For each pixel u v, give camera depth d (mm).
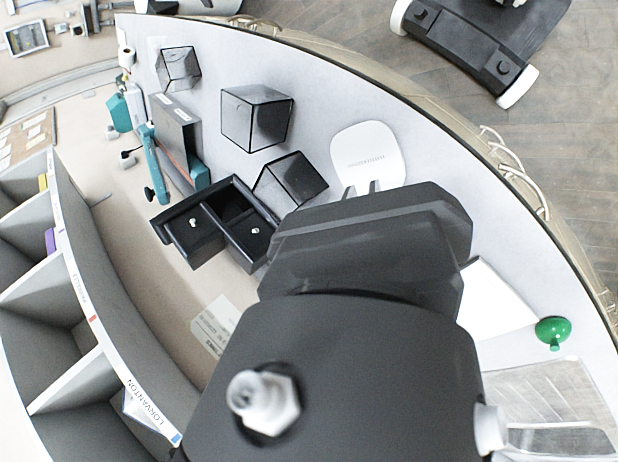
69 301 311
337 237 92
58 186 315
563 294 151
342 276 62
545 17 230
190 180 556
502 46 373
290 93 260
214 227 412
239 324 53
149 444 285
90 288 263
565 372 171
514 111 560
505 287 201
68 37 810
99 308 254
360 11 675
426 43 563
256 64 260
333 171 298
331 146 267
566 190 540
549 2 191
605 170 373
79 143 681
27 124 581
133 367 231
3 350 112
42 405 116
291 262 91
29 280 199
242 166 442
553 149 515
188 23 275
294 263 89
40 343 210
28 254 294
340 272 71
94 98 912
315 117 262
